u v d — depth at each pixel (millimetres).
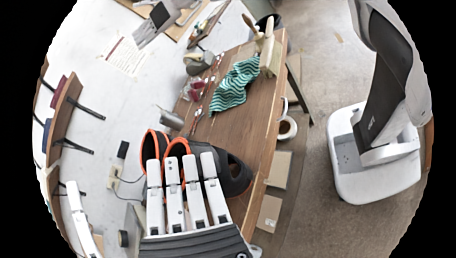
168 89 845
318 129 1031
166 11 270
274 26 1234
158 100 800
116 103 613
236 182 246
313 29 1420
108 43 521
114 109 606
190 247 71
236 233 83
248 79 440
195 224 100
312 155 990
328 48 1198
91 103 505
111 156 596
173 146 262
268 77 422
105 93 561
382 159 308
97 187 516
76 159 437
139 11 598
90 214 447
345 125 599
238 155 381
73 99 379
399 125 183
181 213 105
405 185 274
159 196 115
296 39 1551
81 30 350
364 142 356
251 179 315
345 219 651
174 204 111
